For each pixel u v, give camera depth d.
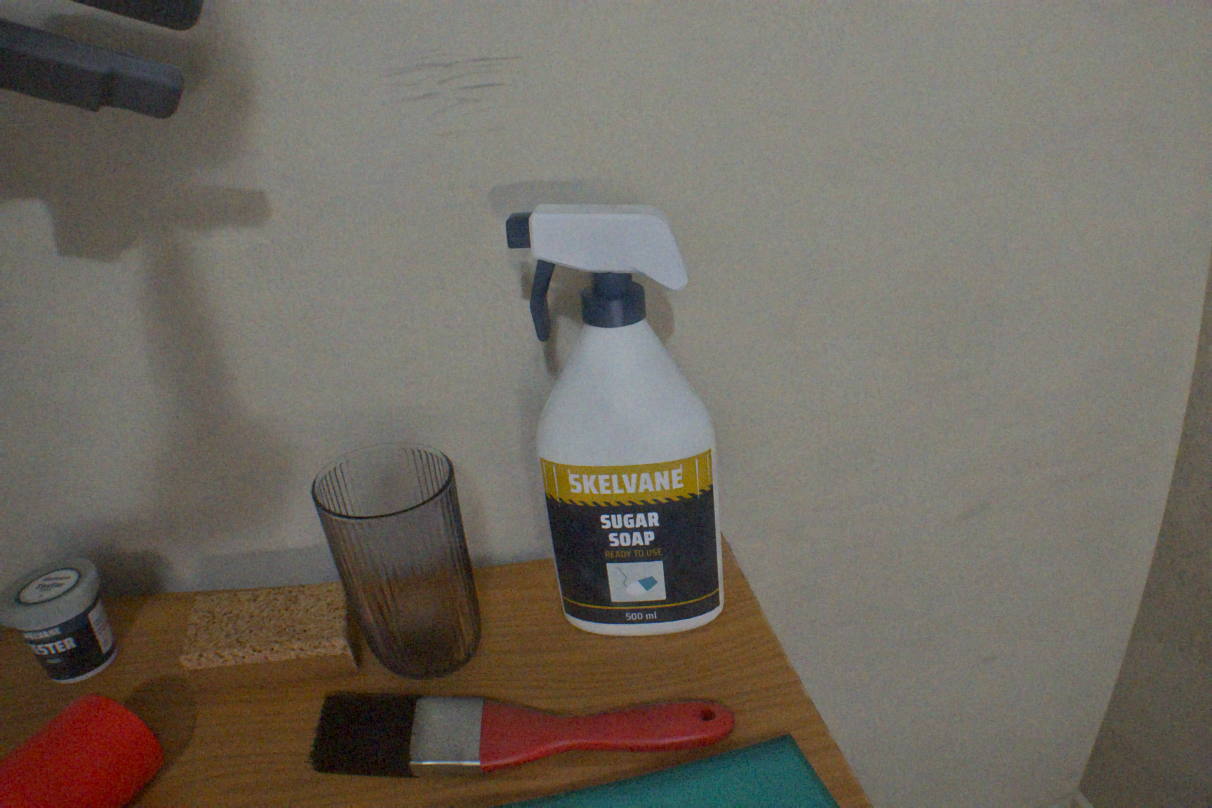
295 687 0.406
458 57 0.466
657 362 0.440
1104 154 0.627
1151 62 0.618
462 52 0.466
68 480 0.444
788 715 0.416
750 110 0.531
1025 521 0.712
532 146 0.495
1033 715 0.819
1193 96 0.642
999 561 0.717
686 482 0.450
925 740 0.770
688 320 0.558
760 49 0.521
